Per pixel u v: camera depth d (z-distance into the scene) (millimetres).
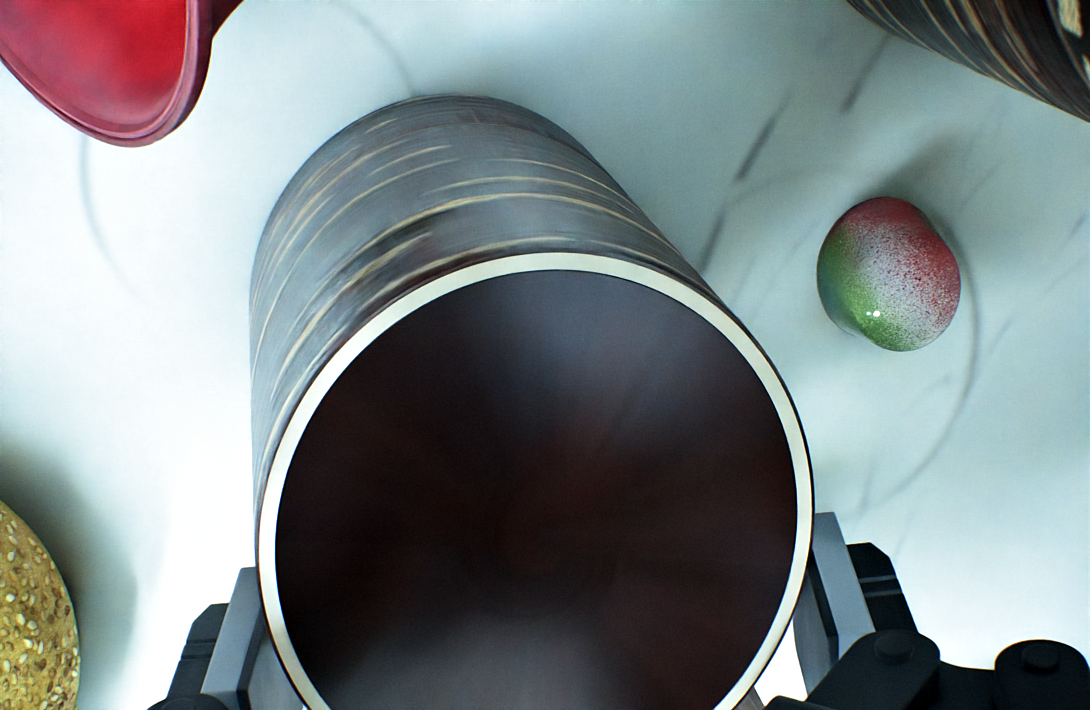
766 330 331
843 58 317
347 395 208
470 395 211
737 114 316
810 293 331
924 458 348
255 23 293
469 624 221
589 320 211
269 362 238
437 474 214
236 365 312
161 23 255
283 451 209
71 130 292
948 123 325
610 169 315
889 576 232
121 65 253
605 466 218
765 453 222
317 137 302
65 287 301
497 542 218
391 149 271
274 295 258
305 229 264
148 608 324
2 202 294
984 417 348
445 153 259
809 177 323
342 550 215
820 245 328
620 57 308
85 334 304
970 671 208
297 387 210
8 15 263
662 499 221
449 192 237
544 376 213
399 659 221
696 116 315
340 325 211
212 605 243
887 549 353
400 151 267
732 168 319
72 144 293
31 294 300
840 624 214
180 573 323
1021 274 339
